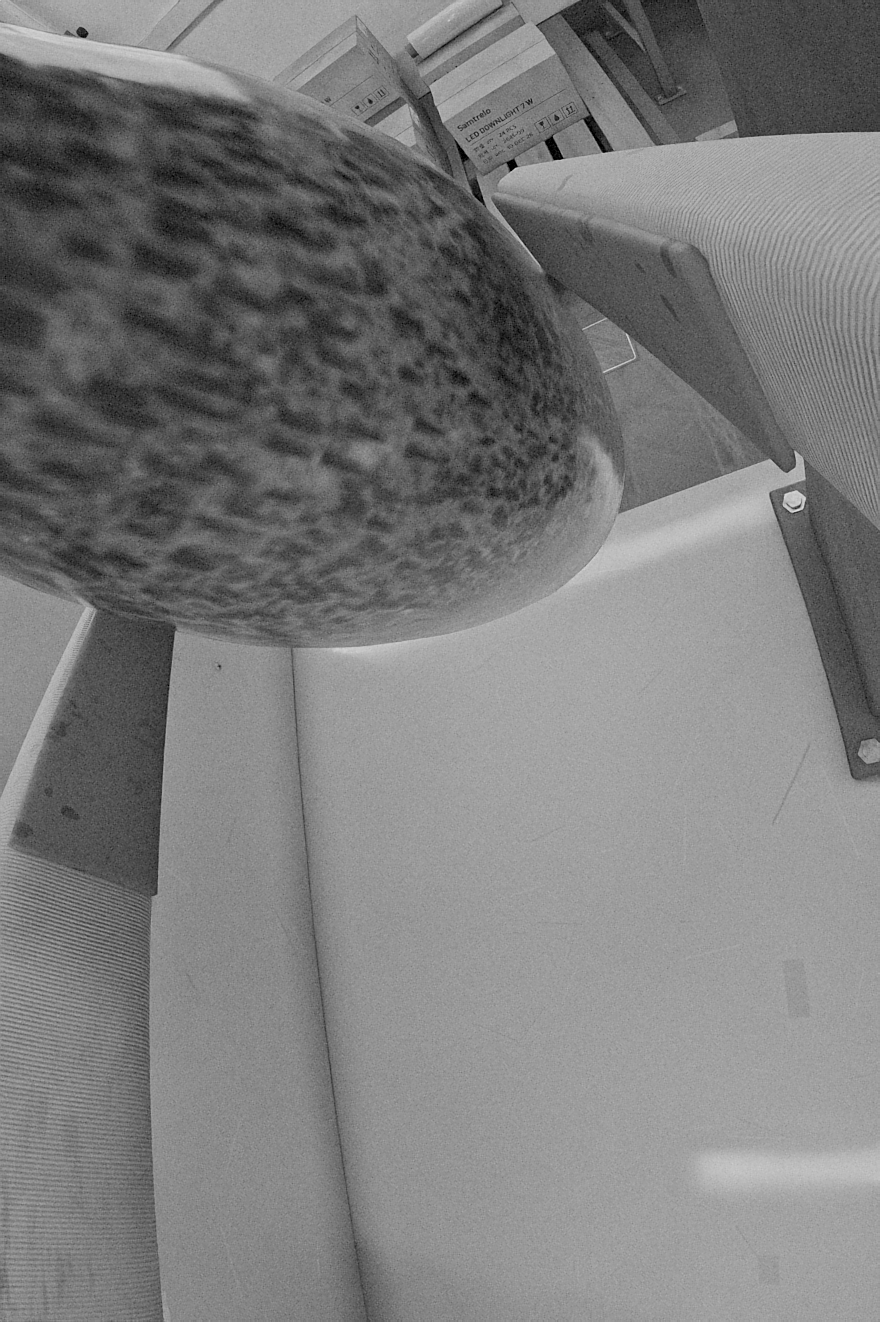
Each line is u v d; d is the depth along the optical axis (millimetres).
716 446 1222
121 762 63
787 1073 328
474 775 510
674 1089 366
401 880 529
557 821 461
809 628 384
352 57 1425
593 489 97
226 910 498
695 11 1423
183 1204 366
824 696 370
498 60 1347
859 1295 253
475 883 489
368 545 53
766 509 414
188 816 497
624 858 427
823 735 366
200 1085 420
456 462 54
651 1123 368
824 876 348
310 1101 497
